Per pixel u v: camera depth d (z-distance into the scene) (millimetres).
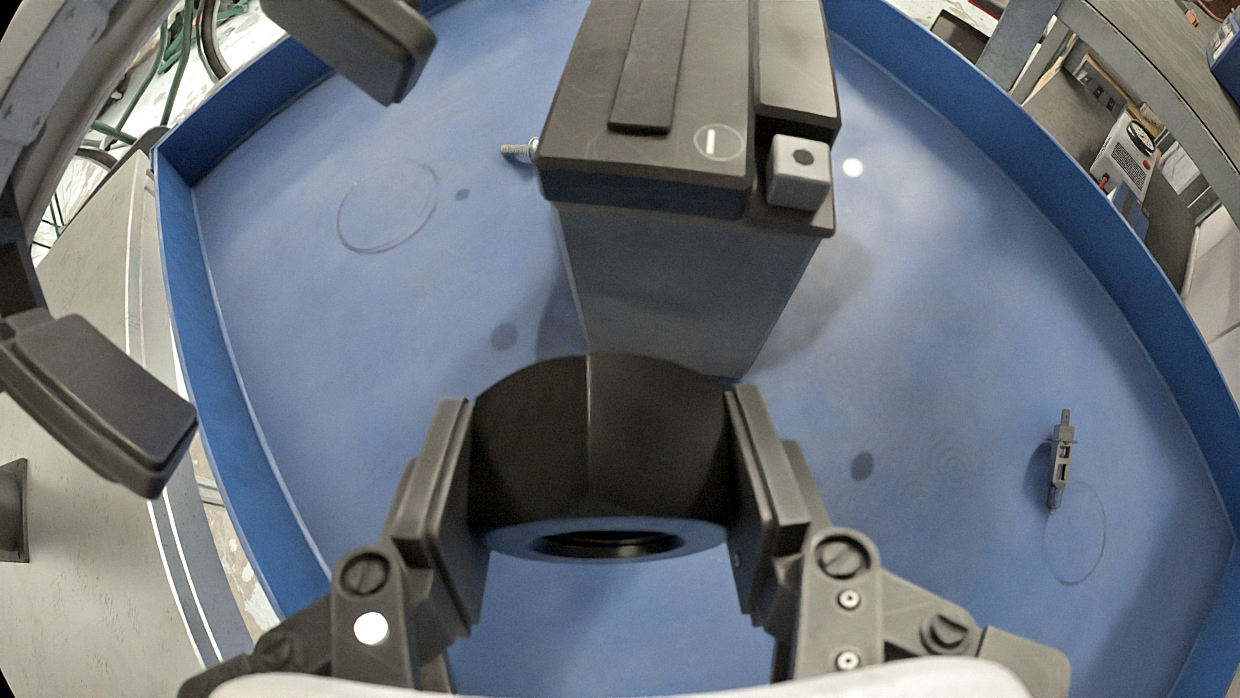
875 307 241
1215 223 550
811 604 67
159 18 59
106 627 151
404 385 229
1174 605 174
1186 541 188
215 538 940
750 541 88
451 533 85
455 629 85
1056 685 52
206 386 192
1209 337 431
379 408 225
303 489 212
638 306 173
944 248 254
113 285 225
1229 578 165
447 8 330
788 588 76
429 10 328
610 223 130
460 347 235
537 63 300
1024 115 233
